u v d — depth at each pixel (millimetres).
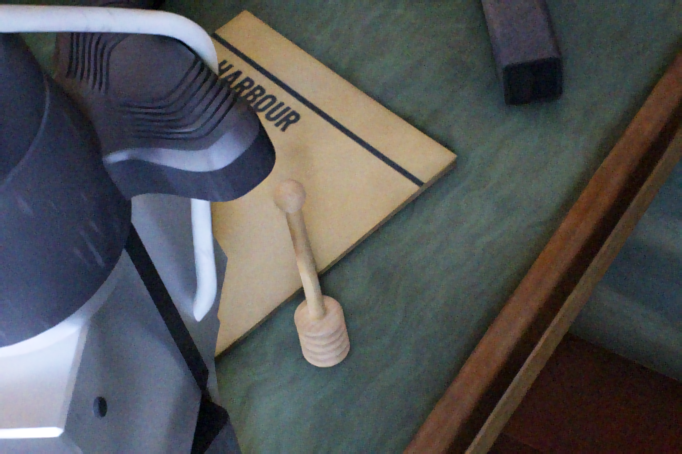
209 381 577
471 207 729
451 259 712
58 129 429
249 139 444
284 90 782
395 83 782
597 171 703
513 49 747
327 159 751
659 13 790
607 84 765
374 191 736
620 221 718
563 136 749
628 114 752
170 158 446
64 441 448
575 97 762
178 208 531
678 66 733
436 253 715
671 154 745
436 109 768
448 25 802
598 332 1540
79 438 454
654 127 713
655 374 1528
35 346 460
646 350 1515
